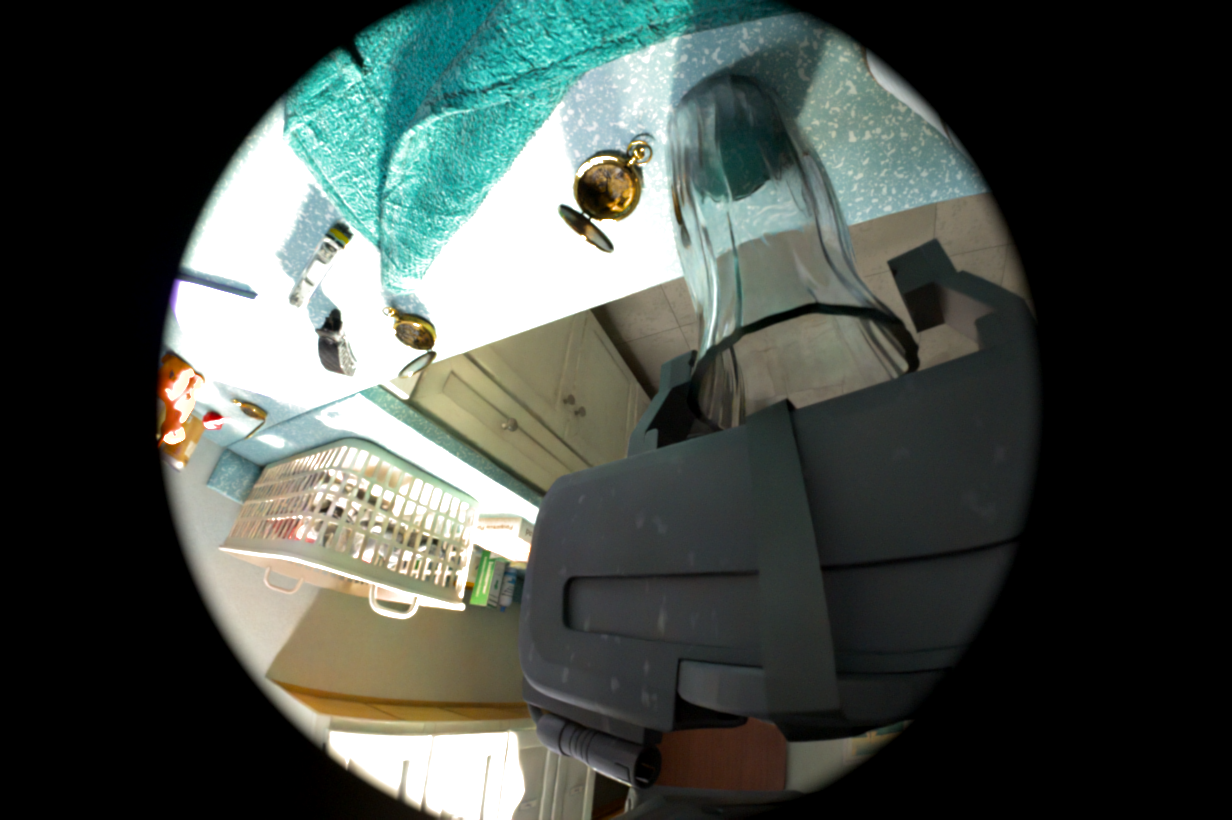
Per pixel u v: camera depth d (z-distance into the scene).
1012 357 0.060
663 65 0.200
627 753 0.088
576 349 1.213
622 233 0.295
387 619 1.090
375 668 1.014
